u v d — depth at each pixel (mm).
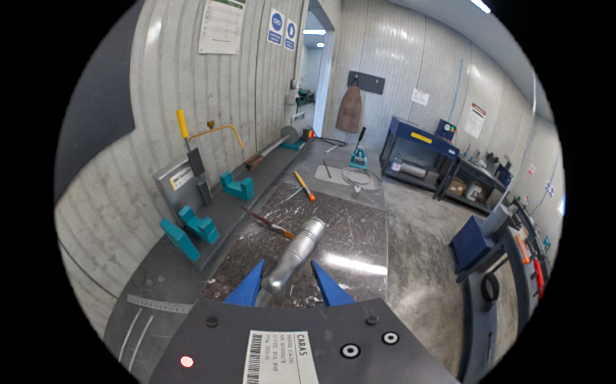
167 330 159
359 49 1760
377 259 413
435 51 1259
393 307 955
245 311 56
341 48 1834
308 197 600
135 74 135
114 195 185
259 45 525
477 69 980
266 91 759
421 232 1633
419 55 1447
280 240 440
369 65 1882
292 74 952
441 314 798
